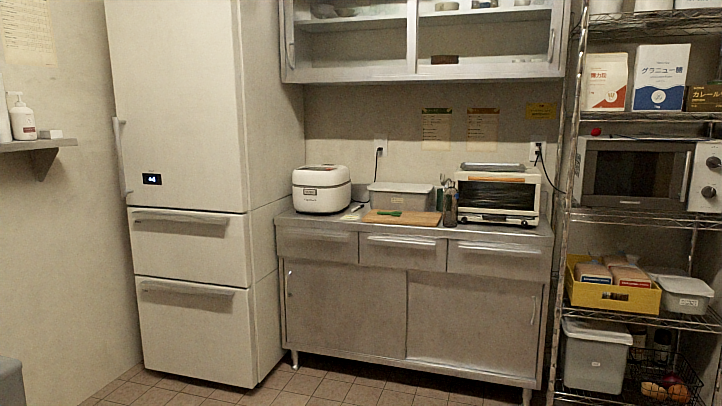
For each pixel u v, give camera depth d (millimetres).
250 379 2064
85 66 1988
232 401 2071
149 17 1848
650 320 2150
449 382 2206
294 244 2129
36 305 1838
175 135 1924
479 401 2063
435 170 2310
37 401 1865
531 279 1839
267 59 2023
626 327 1895
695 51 1893
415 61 1933
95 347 2124
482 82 2131
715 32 1860
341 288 2133
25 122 1633
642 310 1746
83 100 1988
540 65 1816
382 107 2326
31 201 1793
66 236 1948
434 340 2072
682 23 1771
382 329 2112
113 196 2172
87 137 2018
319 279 2158
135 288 2339
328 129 2435
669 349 2031
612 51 1980
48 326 1893
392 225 1957
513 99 2136
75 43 1935
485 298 1963
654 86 1607
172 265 2067
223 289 2009
